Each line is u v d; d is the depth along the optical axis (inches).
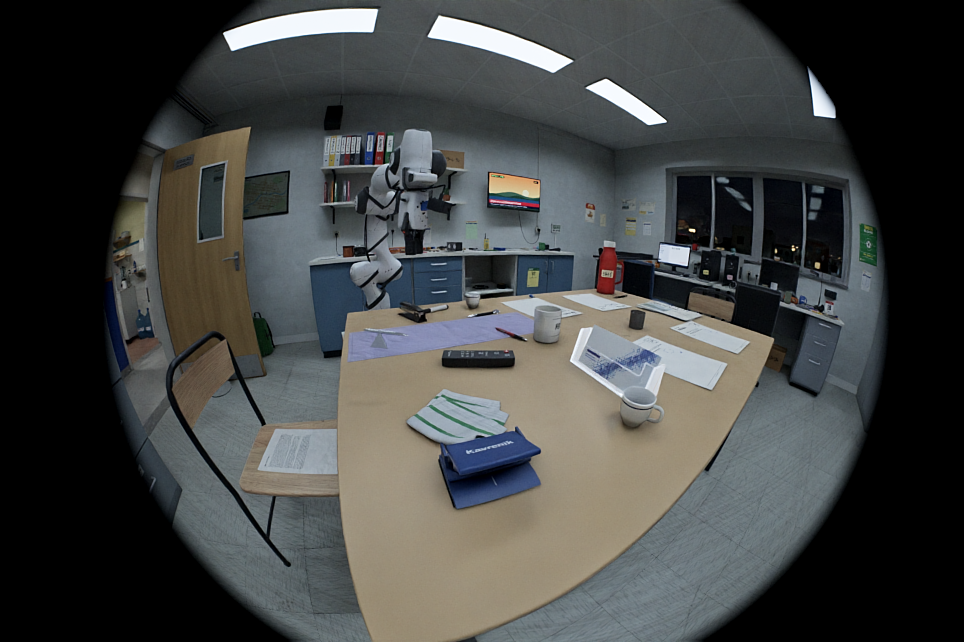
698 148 99.54
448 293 98.94
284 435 25.37
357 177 91.78
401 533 8.33
